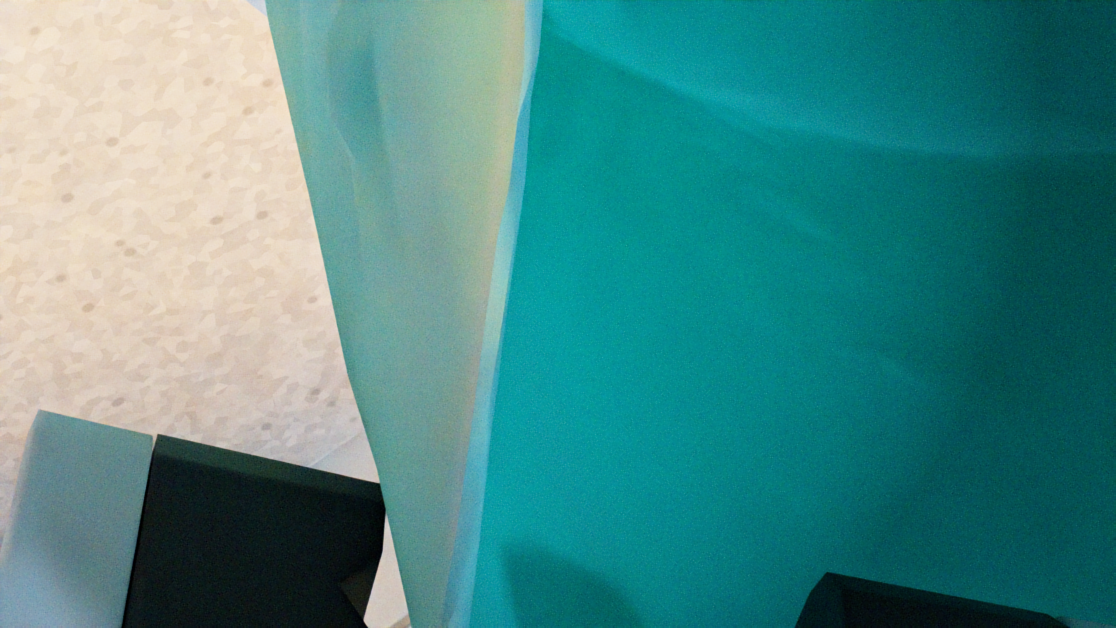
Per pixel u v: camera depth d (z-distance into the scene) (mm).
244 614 113
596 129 215
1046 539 201
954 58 235
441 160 86
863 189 231
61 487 117
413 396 91
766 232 218
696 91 232
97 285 536
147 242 533
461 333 83
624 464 176
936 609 120
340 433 589
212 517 117
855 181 232
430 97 88
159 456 119
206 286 546
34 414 556
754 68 232
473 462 81
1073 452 210
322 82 110
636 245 204
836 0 230
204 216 533
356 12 98
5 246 522
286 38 120
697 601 170
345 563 116
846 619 119
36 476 117
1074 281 228
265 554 116
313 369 573
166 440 121
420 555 91
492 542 145
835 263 220
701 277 207
